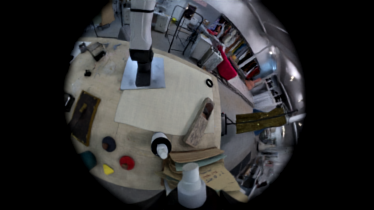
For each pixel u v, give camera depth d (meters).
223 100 2.048
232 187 0.082
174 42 2.033
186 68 0.429
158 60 0.340
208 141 0.316
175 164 0.155
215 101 0.447
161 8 2.114
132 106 0.220
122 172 0.100
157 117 0.254
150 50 0.185
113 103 0.183
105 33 0.810
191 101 0.355
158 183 0.138
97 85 0.154
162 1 1.625
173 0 1.668
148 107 0.250
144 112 0.236
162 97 0.292
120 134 0.162
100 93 0.158
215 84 0.523
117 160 0.114
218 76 2.457
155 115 0.253
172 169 0.148
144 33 0.107
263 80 4.608
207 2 1.627
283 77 2.158
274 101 3.256
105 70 0.187
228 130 1.709
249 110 3.445
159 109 0.269
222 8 1.732
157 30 1.877
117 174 0.084
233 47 3.789
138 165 0.146
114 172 0.081
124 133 0.172
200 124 0.292
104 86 0.174
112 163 0.097
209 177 0.119
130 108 0.214
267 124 0.722
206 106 0.351
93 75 0.145
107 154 0.102
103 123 0.137
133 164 0.132
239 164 1.472
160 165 0.182
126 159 0.127
